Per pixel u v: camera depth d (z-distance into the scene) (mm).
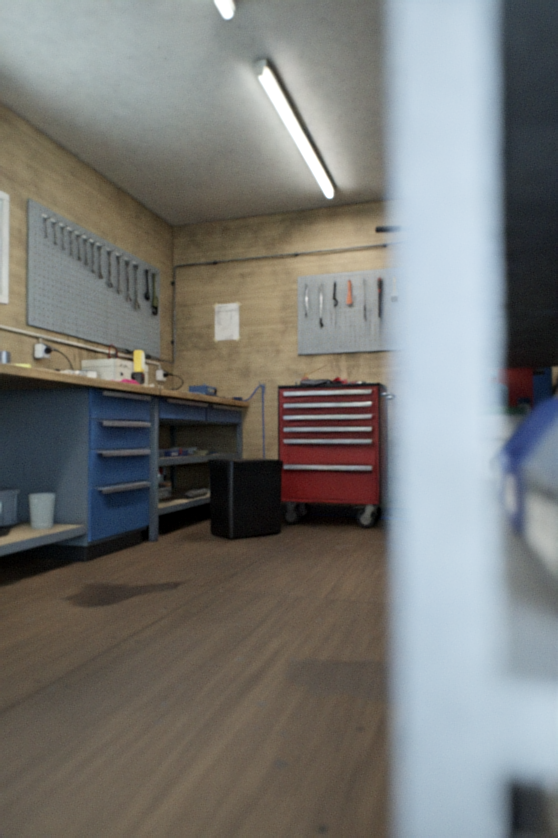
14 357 3241
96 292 3942
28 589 2317
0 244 3153
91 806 951
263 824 906
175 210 4664
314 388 3933
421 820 230
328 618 1935
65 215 3669
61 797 976
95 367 3627
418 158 236
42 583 2411
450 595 228
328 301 4570
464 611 227
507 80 366
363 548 3151
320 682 1430
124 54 2764
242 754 1106
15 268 3255
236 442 4797
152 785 1008
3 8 2466
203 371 4902
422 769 230
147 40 2667
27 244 3339
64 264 3629
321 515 4455
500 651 264
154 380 4699
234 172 3998
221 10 2481
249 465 3466
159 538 3481
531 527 446
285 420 3990
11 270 3226
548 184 517
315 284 4605
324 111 3253
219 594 2235
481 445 226
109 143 3600
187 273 4969
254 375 4762
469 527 227
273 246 4738
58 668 1522
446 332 231
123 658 1589
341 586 2350
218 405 4174
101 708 1296
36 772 1049
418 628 232
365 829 894
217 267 4885
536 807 682
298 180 4125
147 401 3308
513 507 587
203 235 4931
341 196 4402
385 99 3139
